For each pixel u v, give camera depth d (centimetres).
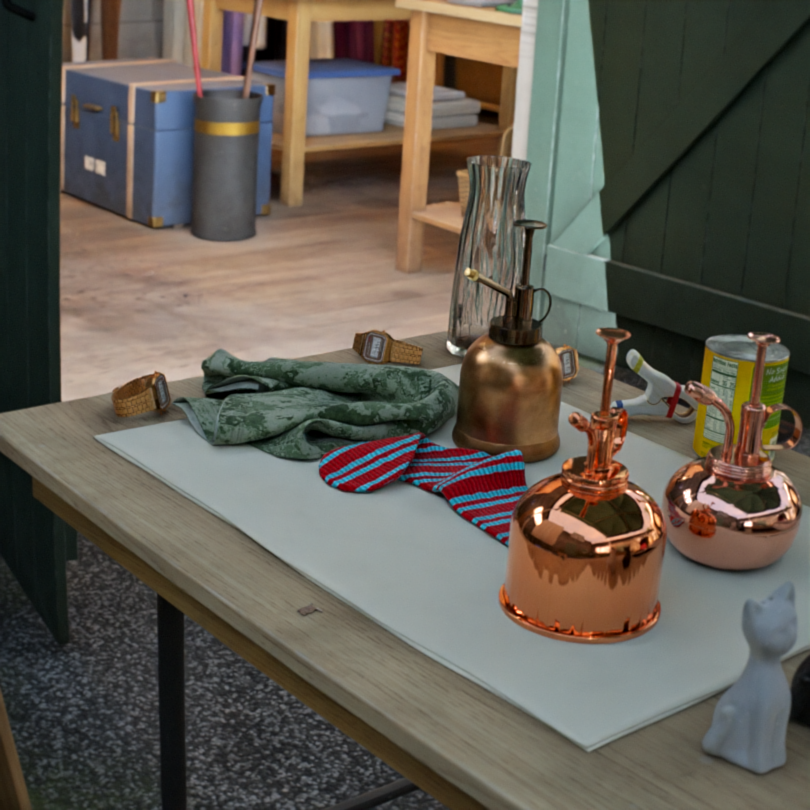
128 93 509.4
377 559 110.9
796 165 343.6
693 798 83.7
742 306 359.7
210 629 114.3
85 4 654.2
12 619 248.0
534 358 128.7
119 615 252.6
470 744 88.3
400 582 107.4
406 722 90.3
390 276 471.5
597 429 101.0
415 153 462.0
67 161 553.0
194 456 127.3
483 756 87.1
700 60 356.2
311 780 210.0
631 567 99.4
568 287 397.1
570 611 100.0
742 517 108.9
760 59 341.8
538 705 92.2
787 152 344.6
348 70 574.9
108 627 248.3
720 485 110.4
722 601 107.4
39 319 223.6
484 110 814.4
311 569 108.4
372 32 760.3
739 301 360.1
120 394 137.8
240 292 444.8
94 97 529.1
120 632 247.0
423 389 138.0
